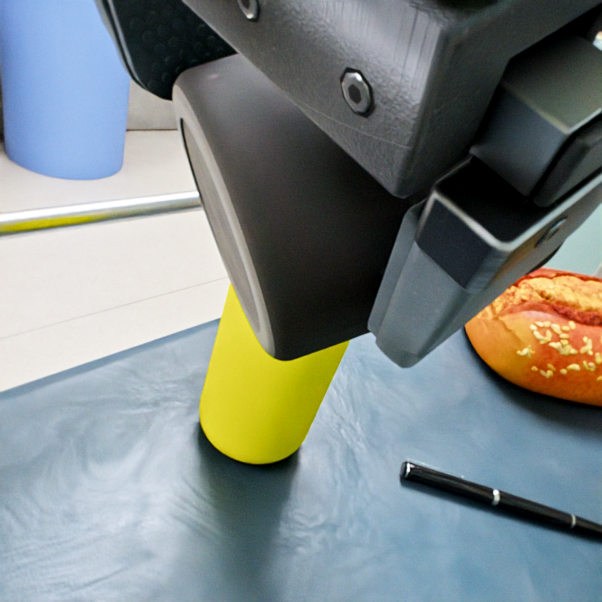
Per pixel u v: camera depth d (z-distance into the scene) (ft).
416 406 1.347
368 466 1.139
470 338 1.646
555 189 0.166
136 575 0.822
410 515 1.067
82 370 1.128
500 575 1.015
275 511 0.984
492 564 1.030
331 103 0.170
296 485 1.045
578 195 0.183
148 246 5.898
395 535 1.018
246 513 0.963
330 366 0.896
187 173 7.780
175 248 6.028
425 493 1.125
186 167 7.944
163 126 8.829
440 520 1.079
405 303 0.255
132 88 8.019
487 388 1.502
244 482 1.015
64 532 0.842
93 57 5.835
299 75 0.176
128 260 5.570
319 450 1.135
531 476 1.262
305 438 1.151
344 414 1.247
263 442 0.969
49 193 6.193
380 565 0.958
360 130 0.165
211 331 1.349
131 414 1.066
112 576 0.810
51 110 6.019
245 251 0.336
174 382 1.171
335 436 1.181
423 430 1.282
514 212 0.177
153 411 1.089
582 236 5.935
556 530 1.148
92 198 6.390
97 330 4.592
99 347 4.436
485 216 0.176
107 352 4.416
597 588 1.057
